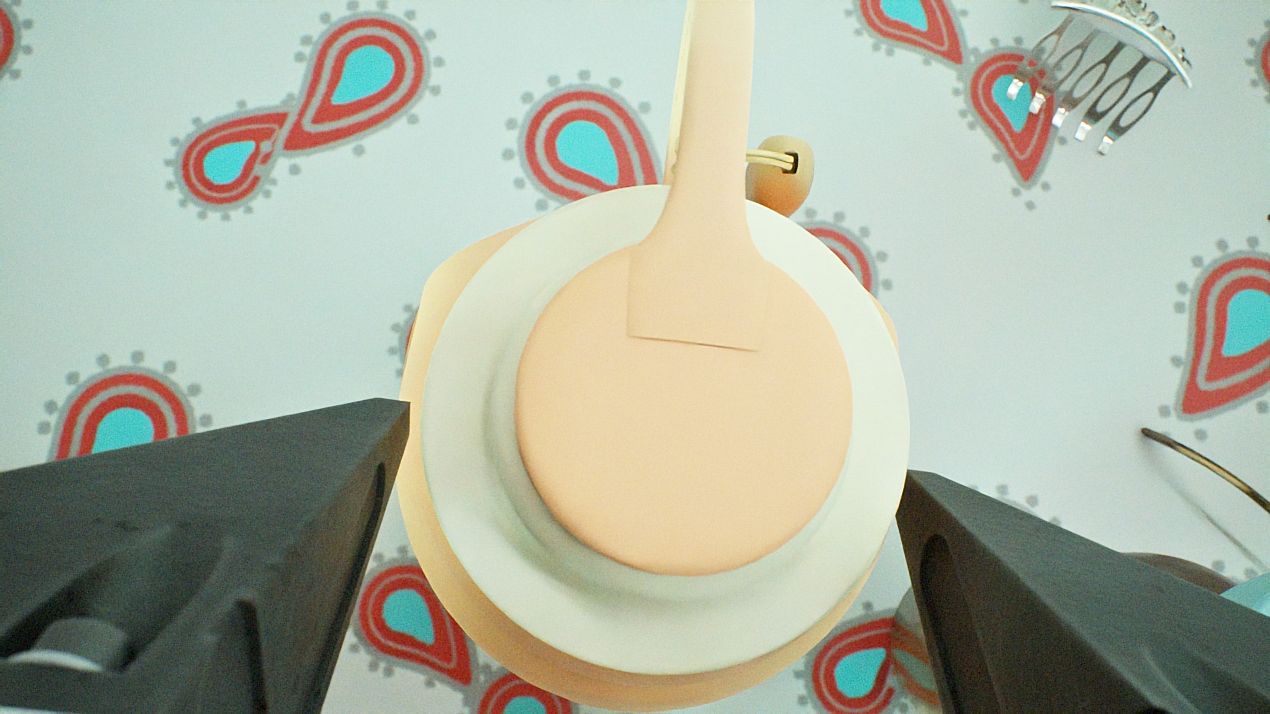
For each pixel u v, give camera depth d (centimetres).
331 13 33.9
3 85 33.1
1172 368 33.0
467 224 32.9
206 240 32.5
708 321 7.6
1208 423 32.7
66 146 32.8
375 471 9.1
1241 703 6.6
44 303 32.0
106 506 6.6
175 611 5.9
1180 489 32.4
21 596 5.3
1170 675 6.8
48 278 32.1
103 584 5.8
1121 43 31.9
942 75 34.3
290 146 33.1
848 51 34.3
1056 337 33.0
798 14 34.5
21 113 32.9
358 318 32.3
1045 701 7.4
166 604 5.9
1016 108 34.2
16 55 33.2
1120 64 34.6
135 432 31.5
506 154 33.3
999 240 33.5
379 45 33.7
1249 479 32.5
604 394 7.5
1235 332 33.2
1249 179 34.1
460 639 30.8
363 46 33.7
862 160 33.7
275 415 31.7
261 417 31.7
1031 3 34.8
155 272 32.3
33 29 33.4
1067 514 32.1
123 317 32.0
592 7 34.2
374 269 32.5
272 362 32.0
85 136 32.9
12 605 5.2
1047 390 32.7
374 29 33.8
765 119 33.8
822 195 33.5
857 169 33.7
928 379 32.6
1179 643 7.2
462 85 33.6
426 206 32.9
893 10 34.6
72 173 32.7
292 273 32.4
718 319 7.6
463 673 30.7
